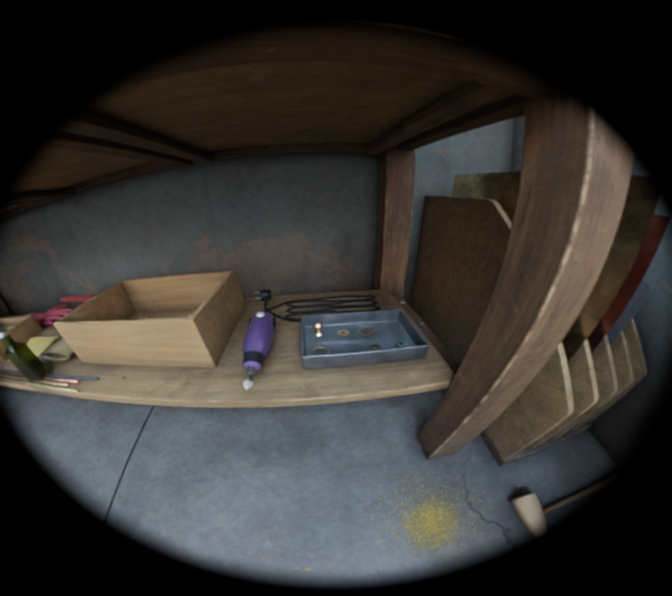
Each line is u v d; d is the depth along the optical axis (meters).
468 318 0.495
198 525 0.248
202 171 0.505
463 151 0.530
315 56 0.088
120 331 0.315
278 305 0.576
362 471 0.379
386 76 0.140
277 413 0.524
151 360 0.356
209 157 0.426
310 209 0.606
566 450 0.339
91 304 0.391
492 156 0.538
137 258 0.615
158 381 0.331
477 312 0.462
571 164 0.108
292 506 0.308
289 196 0.579
